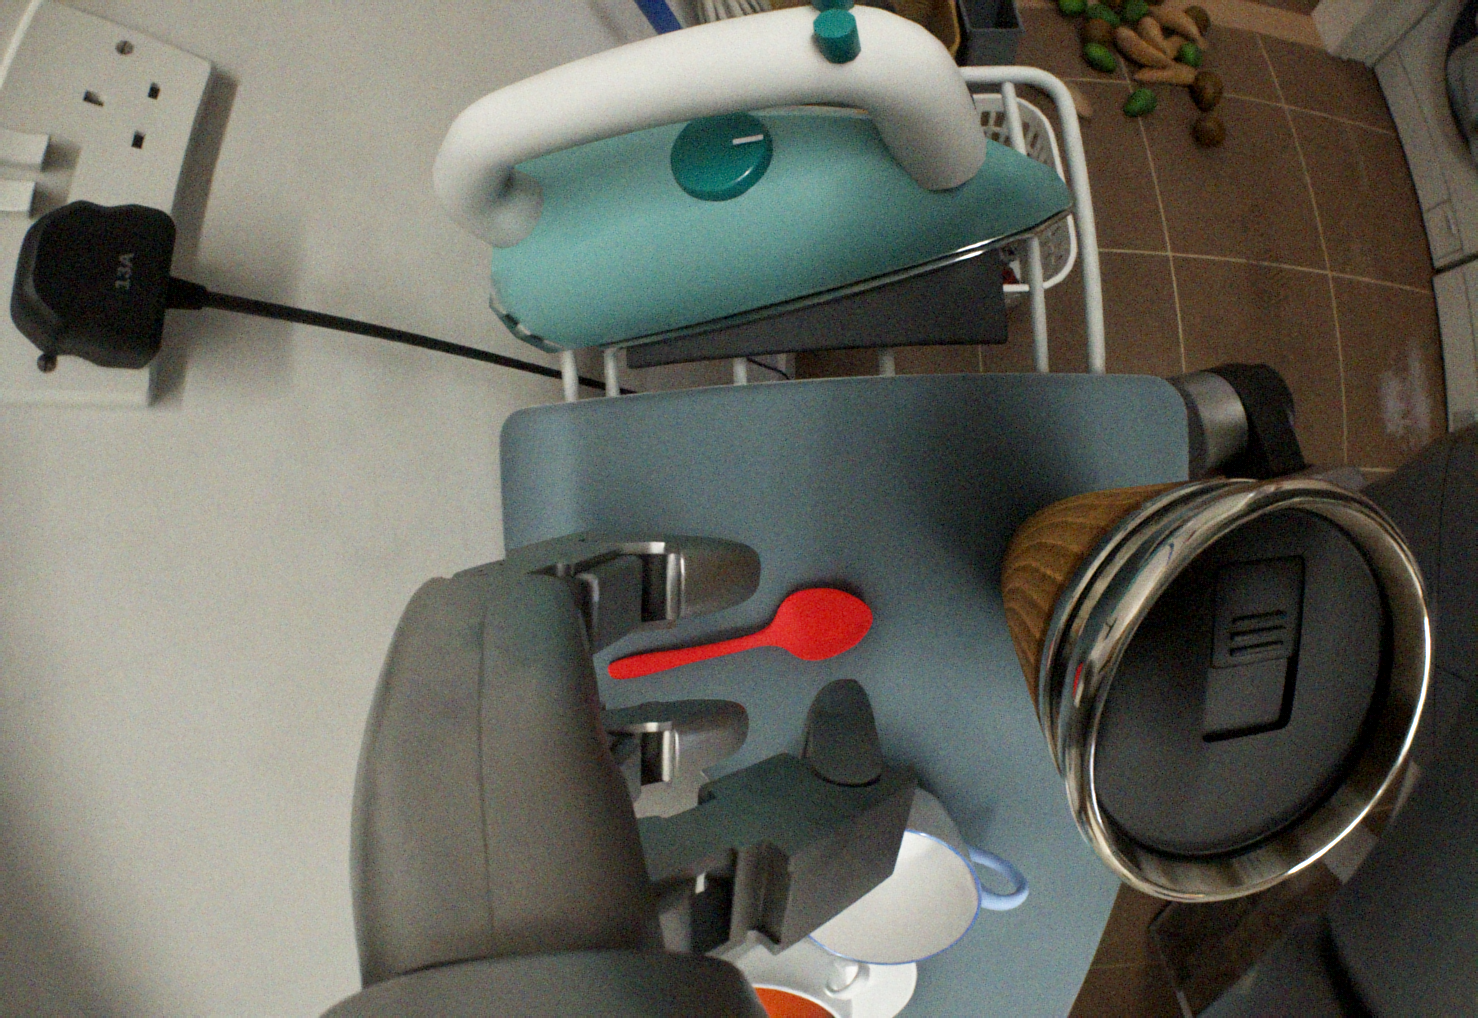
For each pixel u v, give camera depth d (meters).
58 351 0.083
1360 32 0.460
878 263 0.224
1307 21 0.580
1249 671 0.077
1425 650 0.052
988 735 0.242
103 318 0.087
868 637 0.257
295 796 0.177
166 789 0.122
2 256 0.060
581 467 0.296
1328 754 0.068
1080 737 0.076
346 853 0.196
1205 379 0.340
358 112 0.189
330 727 0.201
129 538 0.120
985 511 0.235
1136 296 0.892
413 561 0.257
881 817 0.087
